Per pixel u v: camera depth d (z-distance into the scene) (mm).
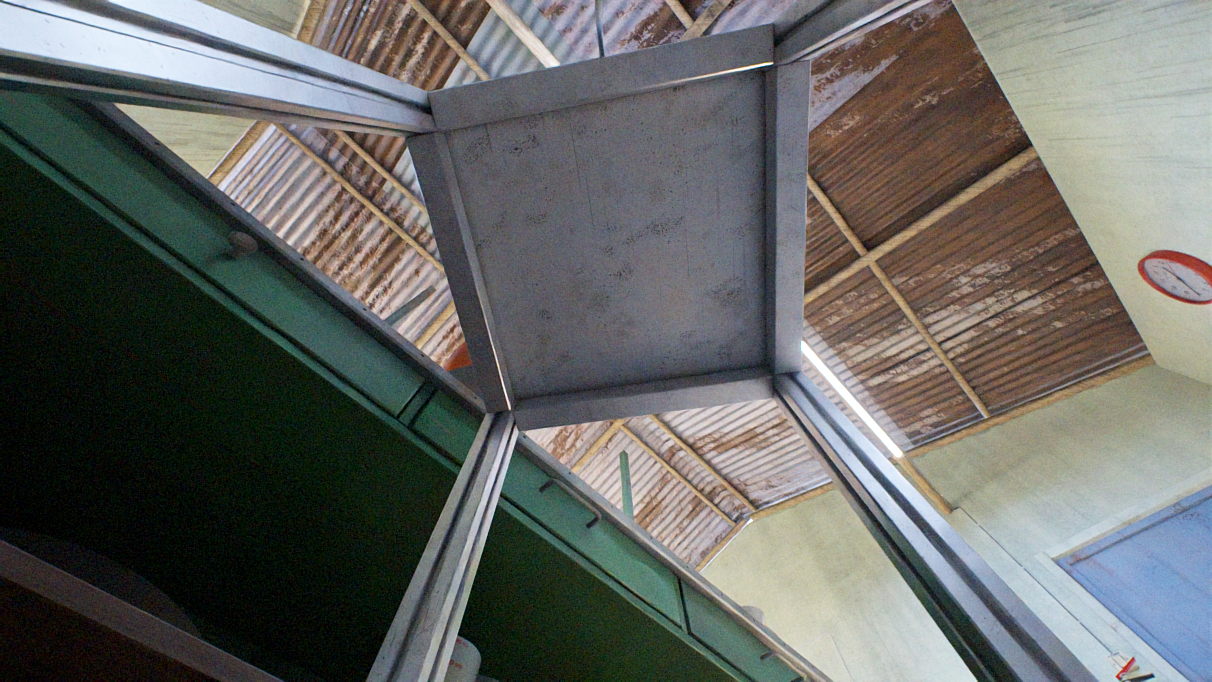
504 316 634
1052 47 1763
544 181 560
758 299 616
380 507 662
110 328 553
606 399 643
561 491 794
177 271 523
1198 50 1402
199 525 685
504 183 561
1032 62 1877
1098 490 2473
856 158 2467
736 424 3652
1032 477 2740
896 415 3317
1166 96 1568
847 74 2278
